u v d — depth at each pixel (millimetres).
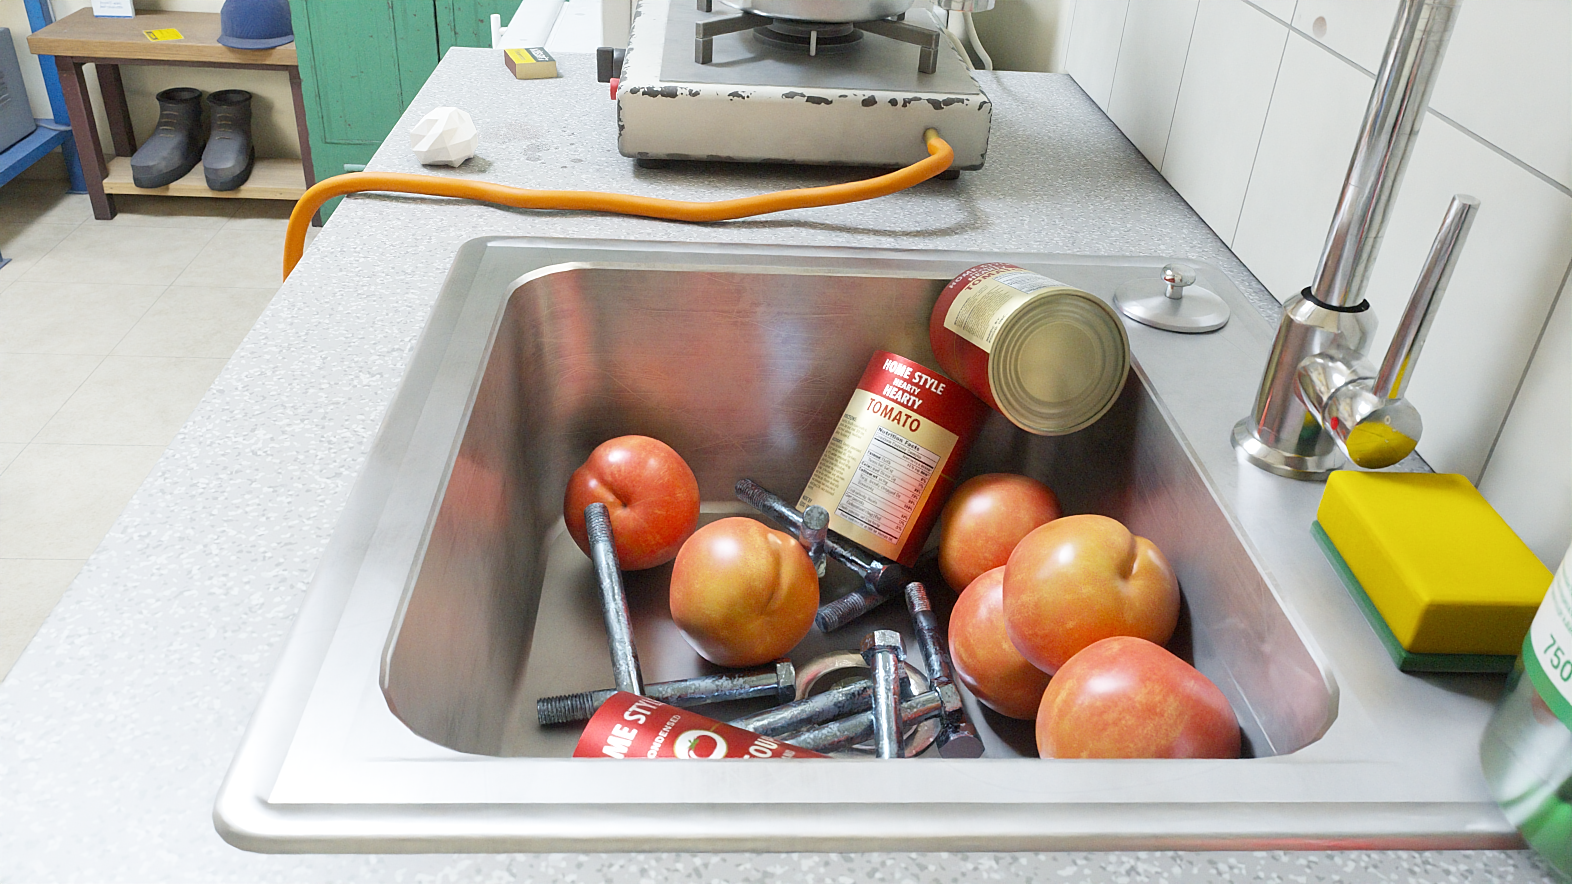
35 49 2737
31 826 372
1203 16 870
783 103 861
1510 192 537
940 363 754
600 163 905
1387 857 391
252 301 2666
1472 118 565
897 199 876
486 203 825
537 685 675
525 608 721
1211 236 849
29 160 2863
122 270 2761
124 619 453
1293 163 734
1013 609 586
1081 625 561
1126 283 750
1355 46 667
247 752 396
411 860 369
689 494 738
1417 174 607
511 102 1021
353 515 509
